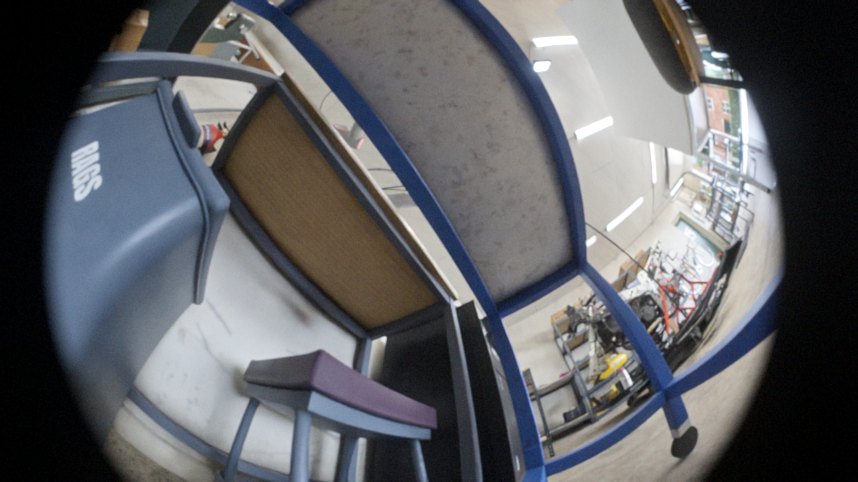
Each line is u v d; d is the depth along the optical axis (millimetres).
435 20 176
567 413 1367
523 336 3144
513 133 311
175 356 144
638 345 180
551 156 327
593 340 1041
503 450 272
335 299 724
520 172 354
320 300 663
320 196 513
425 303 728
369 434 238
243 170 443
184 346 183
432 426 303
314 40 186
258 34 707
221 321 324
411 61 239
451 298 710
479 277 450
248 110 305
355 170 479
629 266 2017
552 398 1901
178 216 83
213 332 285
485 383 475
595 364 887
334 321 736
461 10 152
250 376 225
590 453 94
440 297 657
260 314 458
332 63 208
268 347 424
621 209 2124
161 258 67
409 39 208
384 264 635
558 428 1186
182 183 86
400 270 647
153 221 52
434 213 369
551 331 2822
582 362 1659
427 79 262
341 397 183
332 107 1634
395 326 747
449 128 315
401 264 635
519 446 334
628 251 2465
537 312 3318
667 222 1693
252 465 117
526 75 211
